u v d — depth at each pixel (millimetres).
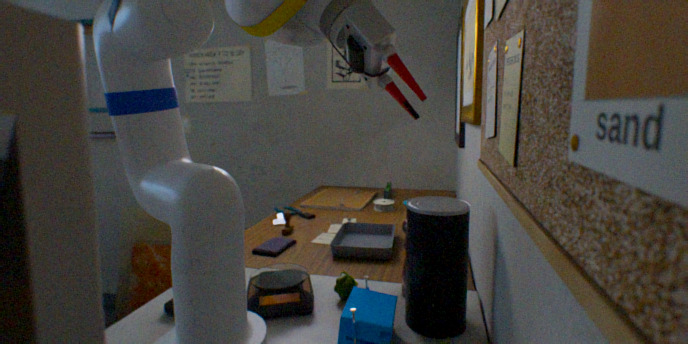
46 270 120
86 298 137
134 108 422
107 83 409
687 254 103
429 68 1668
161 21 320
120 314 2144
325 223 1188
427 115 1696
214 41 1912
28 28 111
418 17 1652
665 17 113
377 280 773
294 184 1902
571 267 183
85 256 135
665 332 113
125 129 423
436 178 1722
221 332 387
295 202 1482
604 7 155
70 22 126
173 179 385
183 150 470
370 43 431
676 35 108
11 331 118
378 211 1333
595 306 153
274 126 1889
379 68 492
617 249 143
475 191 814
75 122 129
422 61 1672
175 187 374
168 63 445
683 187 103
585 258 174
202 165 399
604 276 154
